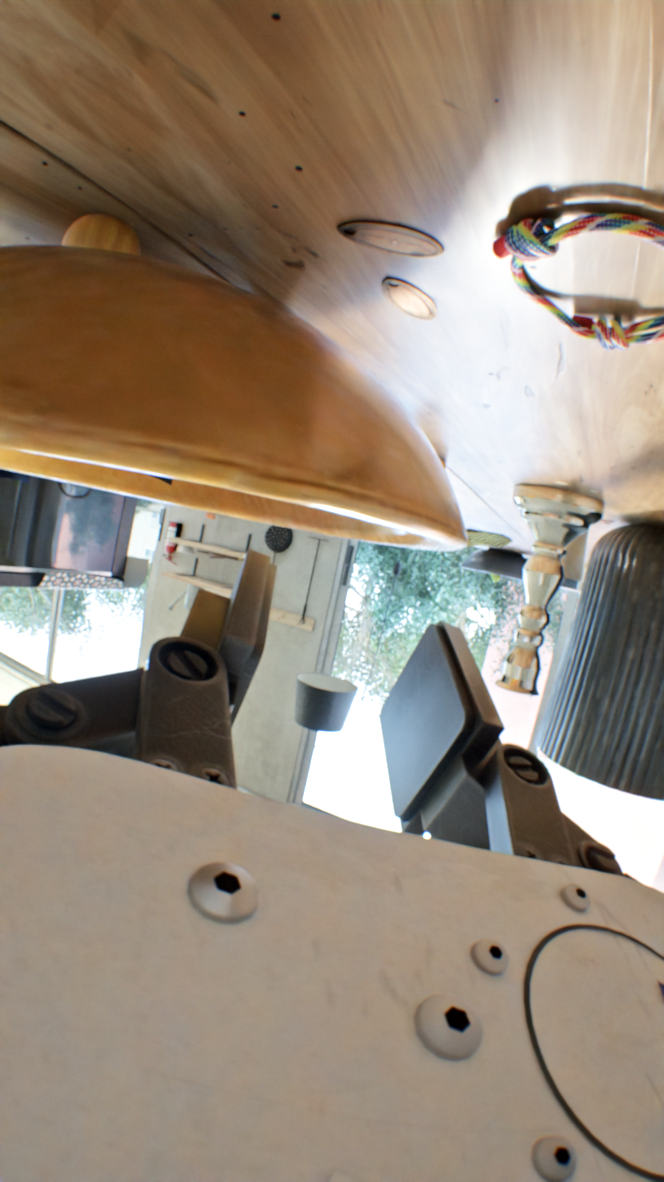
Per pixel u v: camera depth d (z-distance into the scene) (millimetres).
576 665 643
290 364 137
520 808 81
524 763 94
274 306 164
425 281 200
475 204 142
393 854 54
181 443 110
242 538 4338
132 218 182
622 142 98
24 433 97
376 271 200
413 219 158
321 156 134
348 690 3732
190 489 394
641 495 484
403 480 153
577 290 175
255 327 139
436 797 101
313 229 177
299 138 127
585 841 87
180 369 116
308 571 4079
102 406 104
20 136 130
